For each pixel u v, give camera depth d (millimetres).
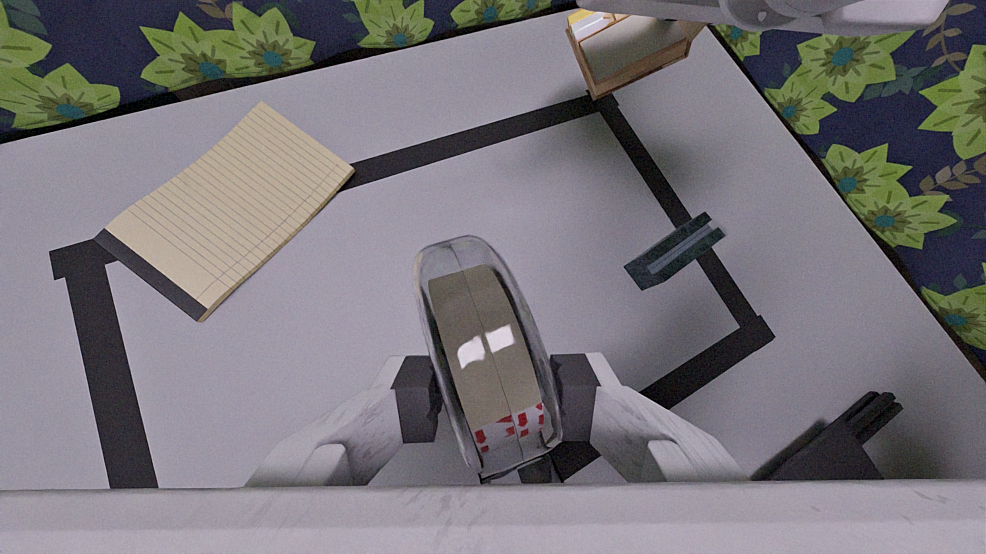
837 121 411
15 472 235
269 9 305
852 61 377
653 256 316
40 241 278
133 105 493
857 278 396
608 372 79
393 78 378
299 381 278
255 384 272
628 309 341
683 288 357
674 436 58
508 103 393
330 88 362
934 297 395
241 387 270
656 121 420
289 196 313
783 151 438
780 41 428
